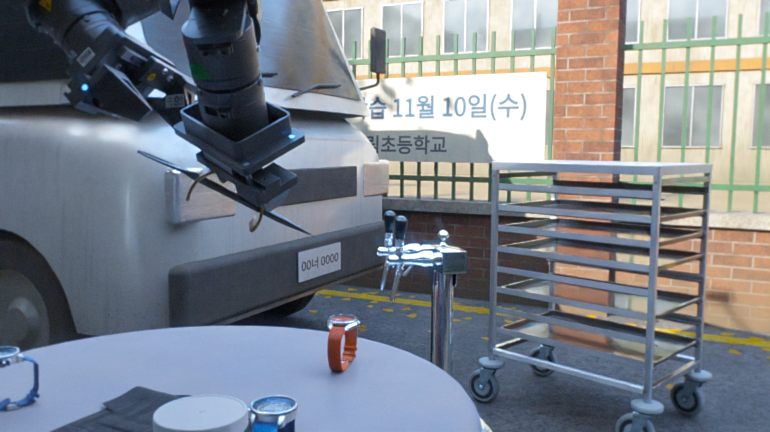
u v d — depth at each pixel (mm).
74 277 2232
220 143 574
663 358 2221
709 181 2395
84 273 2212
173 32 2308
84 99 587
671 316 2519
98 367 906
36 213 2289
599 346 2414
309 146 2777
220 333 1072
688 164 2273
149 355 958
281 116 602
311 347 1002
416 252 1666
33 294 2427
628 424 2200
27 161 2304
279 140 592
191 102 706
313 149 2806
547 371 2906
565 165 2313
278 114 604
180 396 808
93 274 2197
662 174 2103
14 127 2351
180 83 696
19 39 2320
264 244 2531
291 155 2663
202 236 2220
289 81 2794
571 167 2297
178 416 532
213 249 2272
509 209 2511
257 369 902
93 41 620
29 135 2310
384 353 975
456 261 1547
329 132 3003
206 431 508
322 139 2866
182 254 2191
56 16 642
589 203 2709
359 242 3129
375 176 3321
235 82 550
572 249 2608
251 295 2408
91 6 650
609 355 2268
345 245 3010
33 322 2434
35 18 647
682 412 2514
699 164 2313
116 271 2177
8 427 713
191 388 830
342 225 3058
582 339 2500
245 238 2425
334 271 2933
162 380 858
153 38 2230
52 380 855
